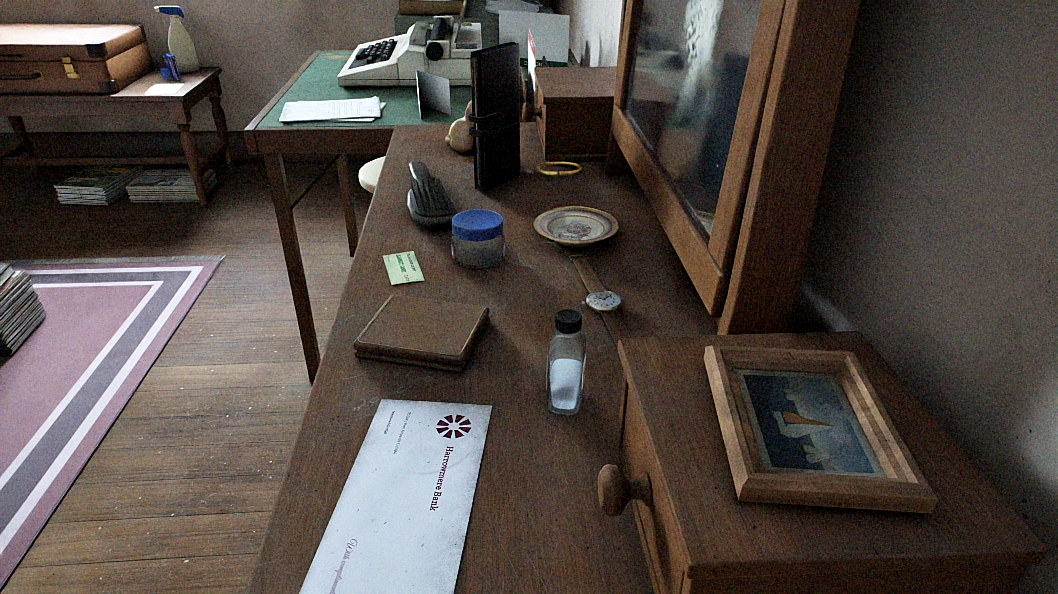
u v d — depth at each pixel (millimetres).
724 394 430
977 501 382
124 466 1599
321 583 454
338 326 713
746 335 518
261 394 1821
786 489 368
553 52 1932
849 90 607
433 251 857
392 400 612
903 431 429
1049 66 397
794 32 449
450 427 582
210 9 2935
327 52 2129
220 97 3124
